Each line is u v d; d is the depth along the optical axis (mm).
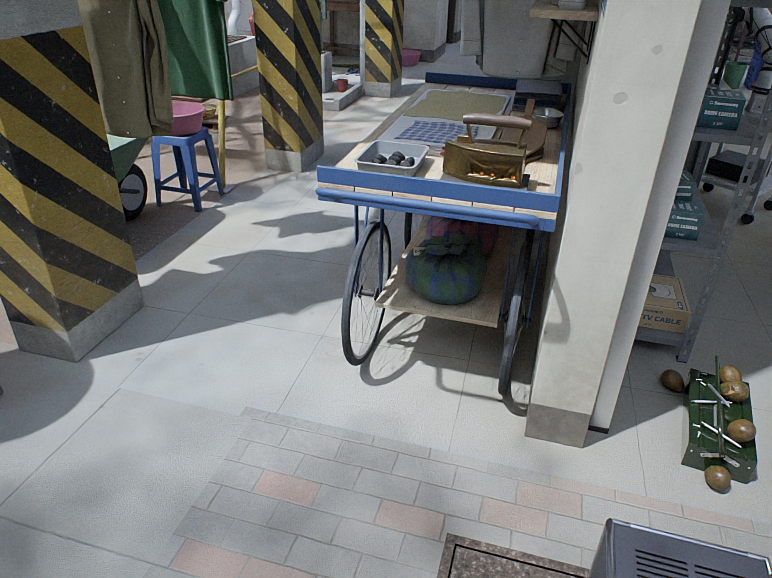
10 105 1926
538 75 2424
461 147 1769
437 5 7652
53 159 2128
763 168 3539
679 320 2483
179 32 2782
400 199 1611
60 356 2412
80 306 2375
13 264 2221
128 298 2655
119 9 2283
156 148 3567
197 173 3616
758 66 7076
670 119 1579
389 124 2401
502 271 2482
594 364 1890
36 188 2077
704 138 2063
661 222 1716
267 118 4172
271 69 3989
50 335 2365
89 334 2451
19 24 1910
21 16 1913
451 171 1827
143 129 2486
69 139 2184
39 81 2018
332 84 6345
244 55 6192
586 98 1651
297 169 4303
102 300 2493
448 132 2277
